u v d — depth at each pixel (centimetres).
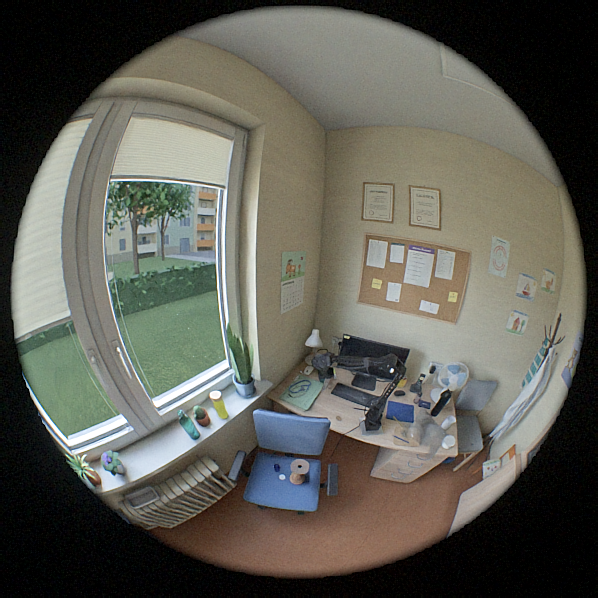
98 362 32.5
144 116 24.3
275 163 83.8
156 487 26.4
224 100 42.2
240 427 100.0
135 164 34.3
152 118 28.1
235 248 92.3
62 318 19.4
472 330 95.2
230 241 85.6
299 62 37.5
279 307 117.5
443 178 84.9
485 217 73.1
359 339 127.9
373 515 46.5
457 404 95.5
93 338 32.2
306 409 104.8
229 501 61.2
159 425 55.3
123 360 43.8
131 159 31.8
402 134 89.0
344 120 99.6
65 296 21.1
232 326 98.0
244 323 106.4
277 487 63.1
